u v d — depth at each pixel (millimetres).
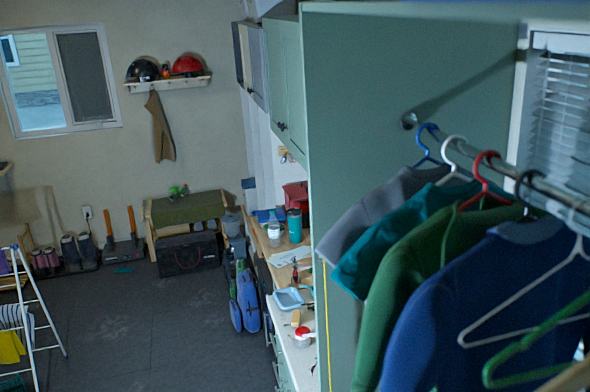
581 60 1117
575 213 1207
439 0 520
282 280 2329
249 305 3316
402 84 1228
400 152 1291
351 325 1442
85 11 3999
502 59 1276
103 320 3656
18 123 4214
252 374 3044
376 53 1184
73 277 4268
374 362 1033
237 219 4269
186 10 4189
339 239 1180
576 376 590
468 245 914
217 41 4337
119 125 4430
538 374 704
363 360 1037
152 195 4650
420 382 875
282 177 3015
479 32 1234
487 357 937
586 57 1115
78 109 4302
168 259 4128
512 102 1327
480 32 1235
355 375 1060
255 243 3675
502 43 1261
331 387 1502
